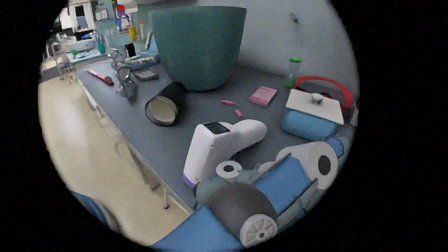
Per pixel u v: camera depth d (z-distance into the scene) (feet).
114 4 4.270
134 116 1.149
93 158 3.630
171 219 2.410
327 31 1.301
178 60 1.229
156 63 2.479
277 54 1.774
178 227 0.196
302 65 1.617
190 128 1.003
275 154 0.776
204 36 1.081
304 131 0.831
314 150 0.237
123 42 4.913
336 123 0.695
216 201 0.208
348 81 1.311
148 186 3.005
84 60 4.420
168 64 1.333
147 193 2.861
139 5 3.408
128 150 2.223
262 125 0.804
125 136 0.951
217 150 0.553
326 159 0.231
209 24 1.038
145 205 2.632
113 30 5.160
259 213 0.172
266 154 0.782
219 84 1.499
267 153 0.787
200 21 1.019
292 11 1.465
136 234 2.106
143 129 1.007
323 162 0.228
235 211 0.179
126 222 2.294
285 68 1.771
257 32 1.837
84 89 3.723
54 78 10.173
